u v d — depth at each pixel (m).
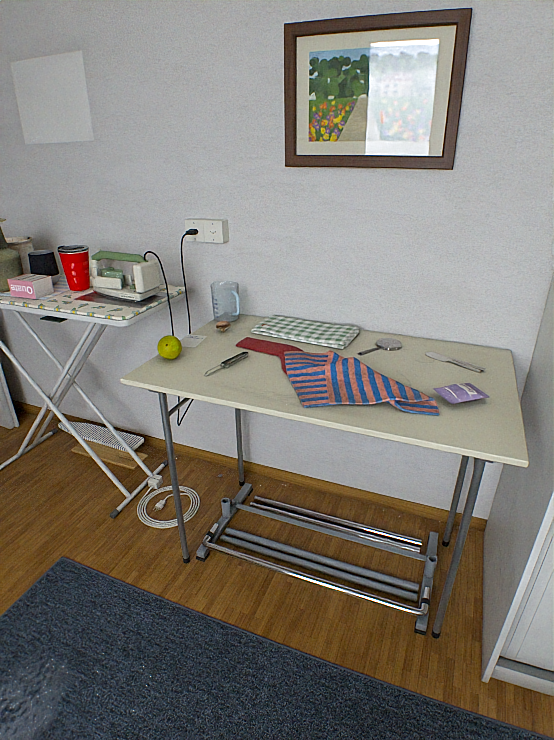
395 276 1.416
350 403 1.060
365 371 1.164
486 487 1.602
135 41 1.406
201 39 1.331
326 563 1.539
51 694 1.147
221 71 1.350
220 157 1.466
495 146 1.170
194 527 1.711
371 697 1.149
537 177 1.163
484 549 1.578
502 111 1.132
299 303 1.580
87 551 1.599
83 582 1.474
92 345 1.709
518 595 1.017
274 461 1.931
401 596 1.417
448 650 1.265
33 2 1.474
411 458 1.670
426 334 1.456
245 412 1.878
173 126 1.481
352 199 1.368
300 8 1.201
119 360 2.031
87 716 1.101
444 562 1.553
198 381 1.180
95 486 1.920
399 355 1.326
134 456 1.940
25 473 1.994
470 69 1.119
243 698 1.150
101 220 1.749
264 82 1.319
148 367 1.258
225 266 1.629
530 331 1.331
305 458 1.860
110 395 2.152
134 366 2.010
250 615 1.376
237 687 1.175
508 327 1.350
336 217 1.409
